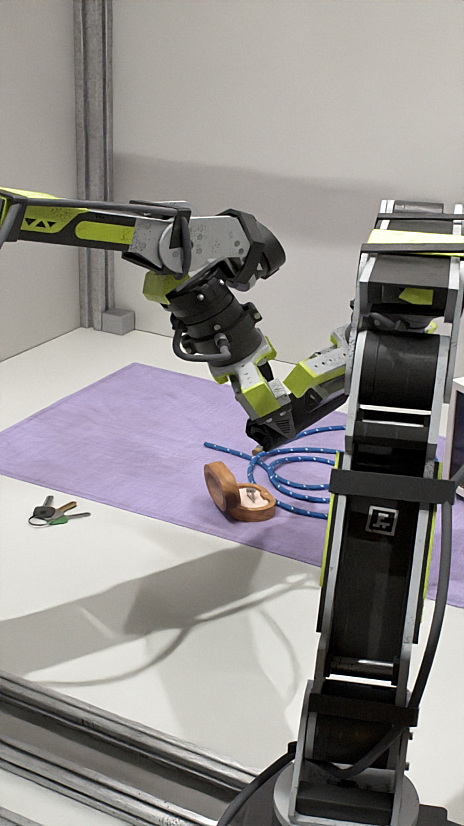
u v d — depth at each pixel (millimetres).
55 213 936
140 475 1438
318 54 1590
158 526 1324
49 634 1123
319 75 1601
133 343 1869
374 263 795
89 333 1906
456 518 1355
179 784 935
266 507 1336
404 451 807
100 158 1790
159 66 1716
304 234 1709
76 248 1867
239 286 1116
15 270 1751
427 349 766
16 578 1214
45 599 1179
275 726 1005
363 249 808
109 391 1680
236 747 979
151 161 1787
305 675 1074
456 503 1391
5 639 1113
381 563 804
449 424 1376
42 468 1448
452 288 732
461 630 1148
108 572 1230
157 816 875
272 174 1696
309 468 1467
